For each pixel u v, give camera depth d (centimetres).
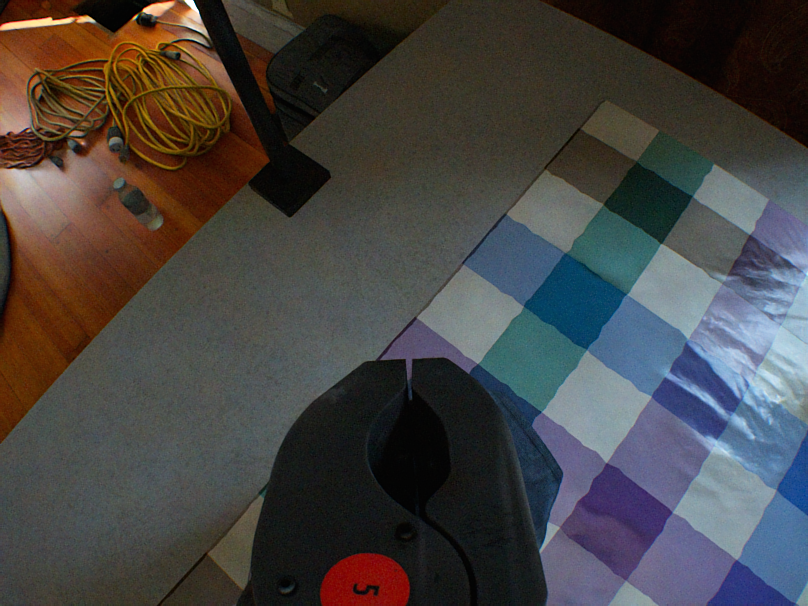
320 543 11.5
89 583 41.1
